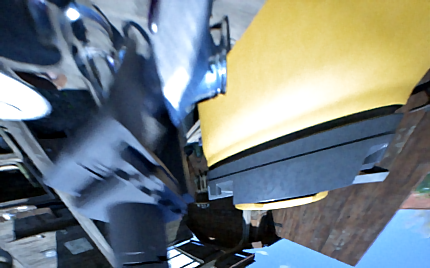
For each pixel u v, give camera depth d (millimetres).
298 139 438
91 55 224
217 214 2488
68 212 2395
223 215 2343
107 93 85
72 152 75
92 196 94
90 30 212
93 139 66
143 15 231
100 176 90
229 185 676
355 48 317
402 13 288
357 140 424
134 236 98
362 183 842
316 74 351
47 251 2485
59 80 708
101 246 1037
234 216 2107
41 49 242
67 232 2449
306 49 334
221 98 491
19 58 248
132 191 86
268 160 501
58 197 1916
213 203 2441
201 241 3392
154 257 105
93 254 2907
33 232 2283
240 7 252
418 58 340
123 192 86
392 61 331
